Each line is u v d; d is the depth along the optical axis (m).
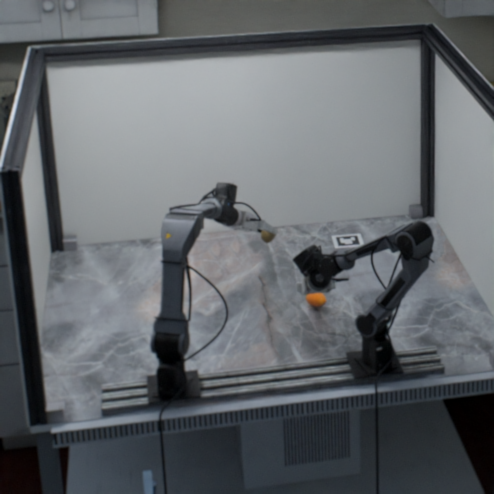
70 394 3.058
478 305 3.501
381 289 3.592
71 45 3.657
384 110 3.962
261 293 3.567
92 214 3.849
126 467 3.759
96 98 3.735
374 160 4.010
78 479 3.701
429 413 4.041
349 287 3.603
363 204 4.051
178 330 2.986
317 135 3.937
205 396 3.019
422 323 3.402
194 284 3.619
